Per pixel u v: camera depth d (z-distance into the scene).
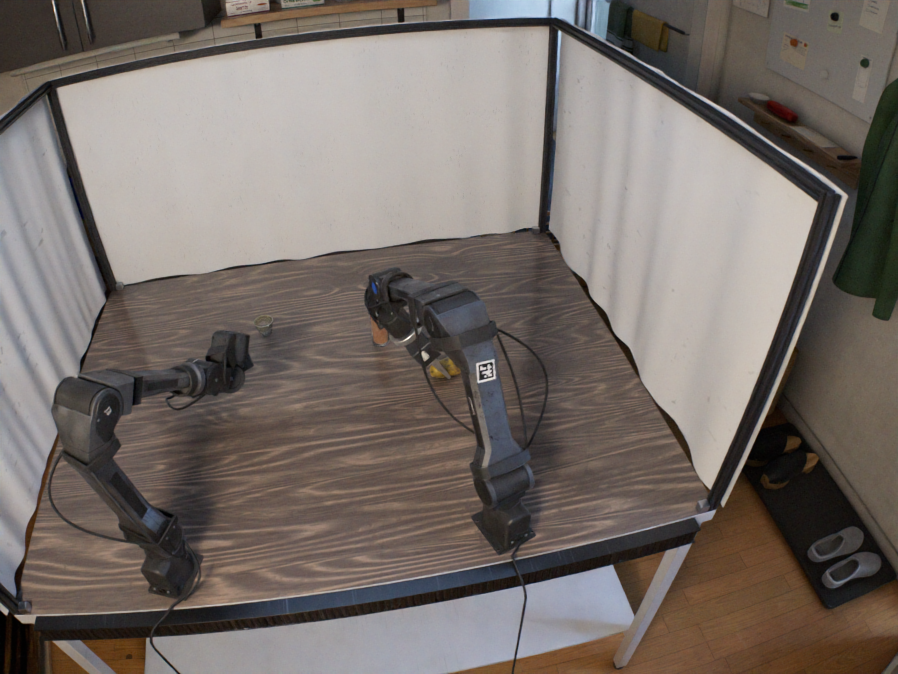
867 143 1.591
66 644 0.996
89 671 1.081
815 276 0.767
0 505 0.964
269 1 1.778
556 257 1.765
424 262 1.756
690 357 1.164
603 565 1.051
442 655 1.444
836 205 0.684
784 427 2.283
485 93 1.597
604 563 1.046
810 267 0.741
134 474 1.165
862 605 1.656
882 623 1.594
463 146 1.682
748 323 0.935
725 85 2.405
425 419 1.285
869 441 1.859
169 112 1.447
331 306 1.601
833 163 1.851
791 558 1.833
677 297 1.165
